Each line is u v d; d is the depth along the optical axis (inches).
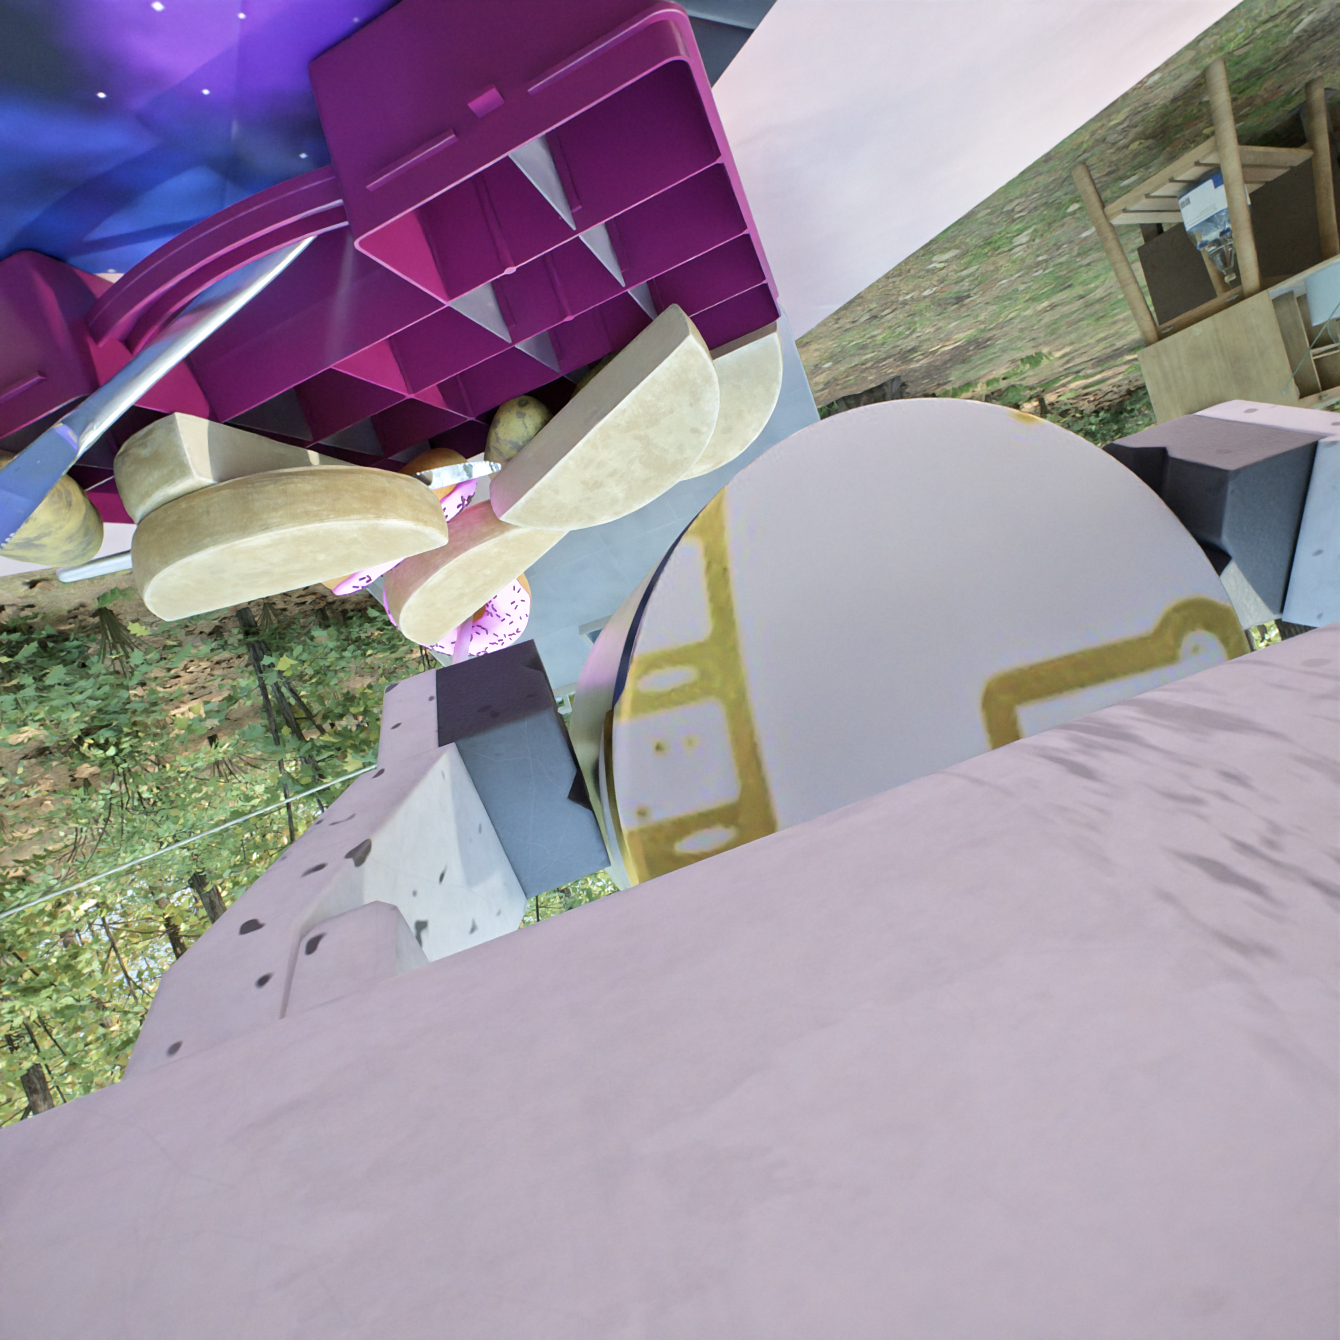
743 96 12.80
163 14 8.37
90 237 10.96
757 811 2.48
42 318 10.72
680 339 14.22
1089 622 2.78
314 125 10.34
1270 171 117.55
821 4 11.46
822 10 11.58
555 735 2.53
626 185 10.69
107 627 174.77
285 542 12.83
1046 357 245.27
